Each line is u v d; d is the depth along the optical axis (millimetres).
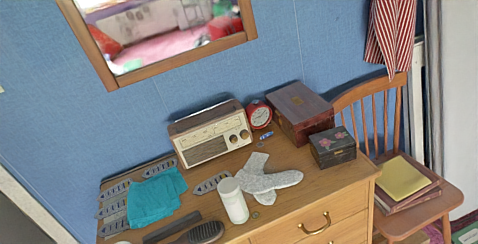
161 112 1048
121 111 998
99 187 1118
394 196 1140
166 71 980
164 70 955
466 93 1217
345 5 1075
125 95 975
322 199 818
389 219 1152
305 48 1111
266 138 1068
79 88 915
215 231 784
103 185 1064
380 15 1006
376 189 1196
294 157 963
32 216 1068
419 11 1200
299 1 1010
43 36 815
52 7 788
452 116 1237
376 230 1425
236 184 750
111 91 932
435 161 1371
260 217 813
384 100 1271
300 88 1092
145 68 931
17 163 968
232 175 961
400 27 1051
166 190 939
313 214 864
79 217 1156
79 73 893
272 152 1004
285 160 961
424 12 1122
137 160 1114
